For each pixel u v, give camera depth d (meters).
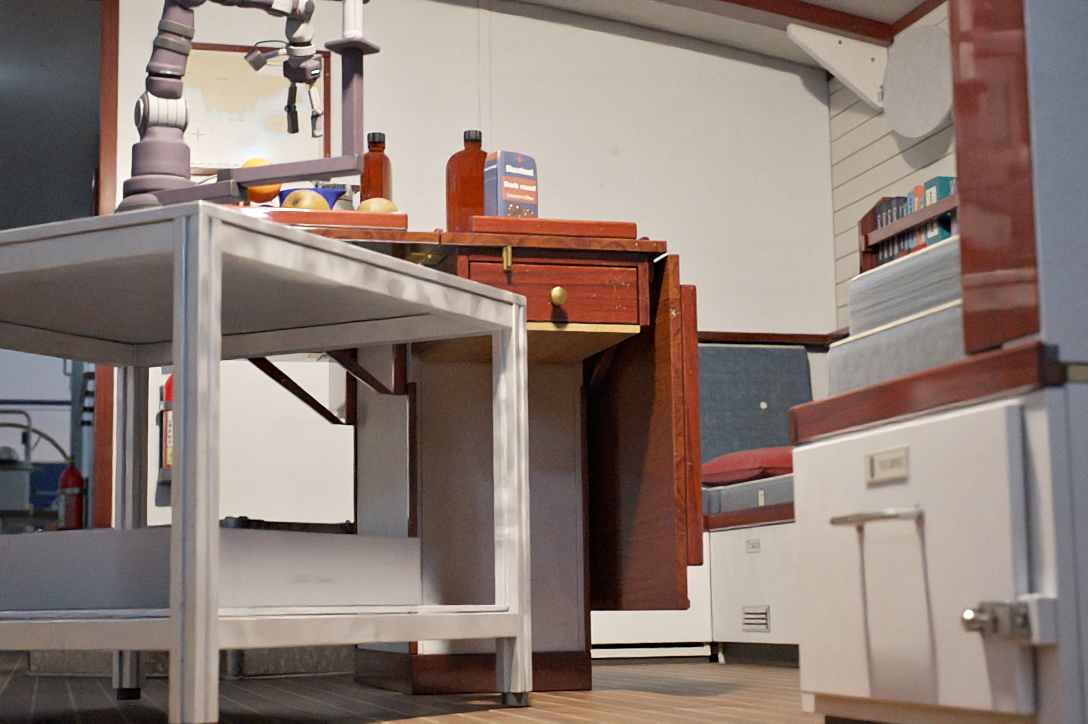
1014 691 1.646
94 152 7.458
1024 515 1.661
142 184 2.612
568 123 5.403
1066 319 1.652
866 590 1.947
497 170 2.948
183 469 2.089
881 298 2.195
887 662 1.895
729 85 5.552
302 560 2.430
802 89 5.613
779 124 5.578
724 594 4.623
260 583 2.346
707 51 5.548
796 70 5.616
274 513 5.034
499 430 2.753
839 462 2.020
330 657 4.138
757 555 4.413
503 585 2.722
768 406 5.354
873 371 2.048
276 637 2.184
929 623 1.807
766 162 5.550
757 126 5.558
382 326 2.880
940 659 1.783
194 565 2.063
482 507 3.236
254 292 2.637
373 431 3.600
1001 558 1.672
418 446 3.221
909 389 1.887
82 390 6.692
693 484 2.921
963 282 1.787
